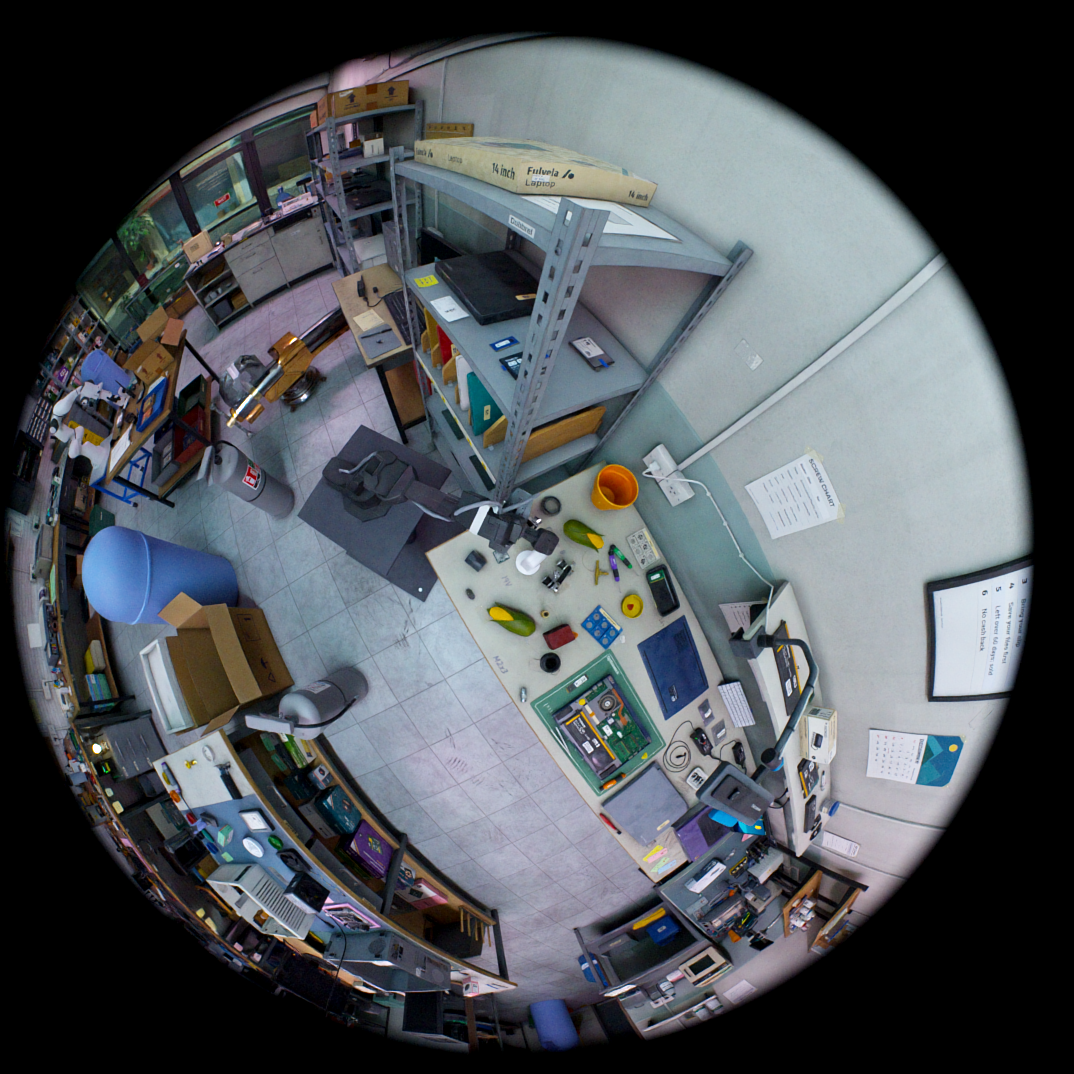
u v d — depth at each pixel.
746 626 0.777
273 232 1.224
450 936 0.779
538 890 1.241
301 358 1.493
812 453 0.400
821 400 0.332
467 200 0.264
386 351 1.042
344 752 1.338
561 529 0.988
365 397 1.799
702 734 0.877
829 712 0.415
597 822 1.433
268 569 1.485
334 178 0.529
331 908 0.474
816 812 0.437
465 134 0.398
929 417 0.136
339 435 1.720
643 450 0.876
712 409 0.580
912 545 0.237
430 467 1.049
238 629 1.124
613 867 1.342
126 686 0.944
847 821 0.344
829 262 0.158
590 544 0.944
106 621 0.991
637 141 0.208
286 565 1.511
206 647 1.034
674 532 0.931
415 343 0.993
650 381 0.671
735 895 0.646
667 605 0.985
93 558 0.394
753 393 0.463
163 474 1.176
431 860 1.227
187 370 1.613
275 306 1.892
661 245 0.258
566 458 0.978
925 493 0.188
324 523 0.952
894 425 0.212
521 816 1.395
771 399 0.425
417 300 1.133
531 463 0.955
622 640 0.941
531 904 1.193
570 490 1.021
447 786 1.388
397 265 1.075
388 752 1.386
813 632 0.534
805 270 0.208
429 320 0.842
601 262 0.251
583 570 0.970
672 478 0.756
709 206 0.253
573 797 1.462
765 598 0.668
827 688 0.508
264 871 0.463
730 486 0.644
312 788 1.037
